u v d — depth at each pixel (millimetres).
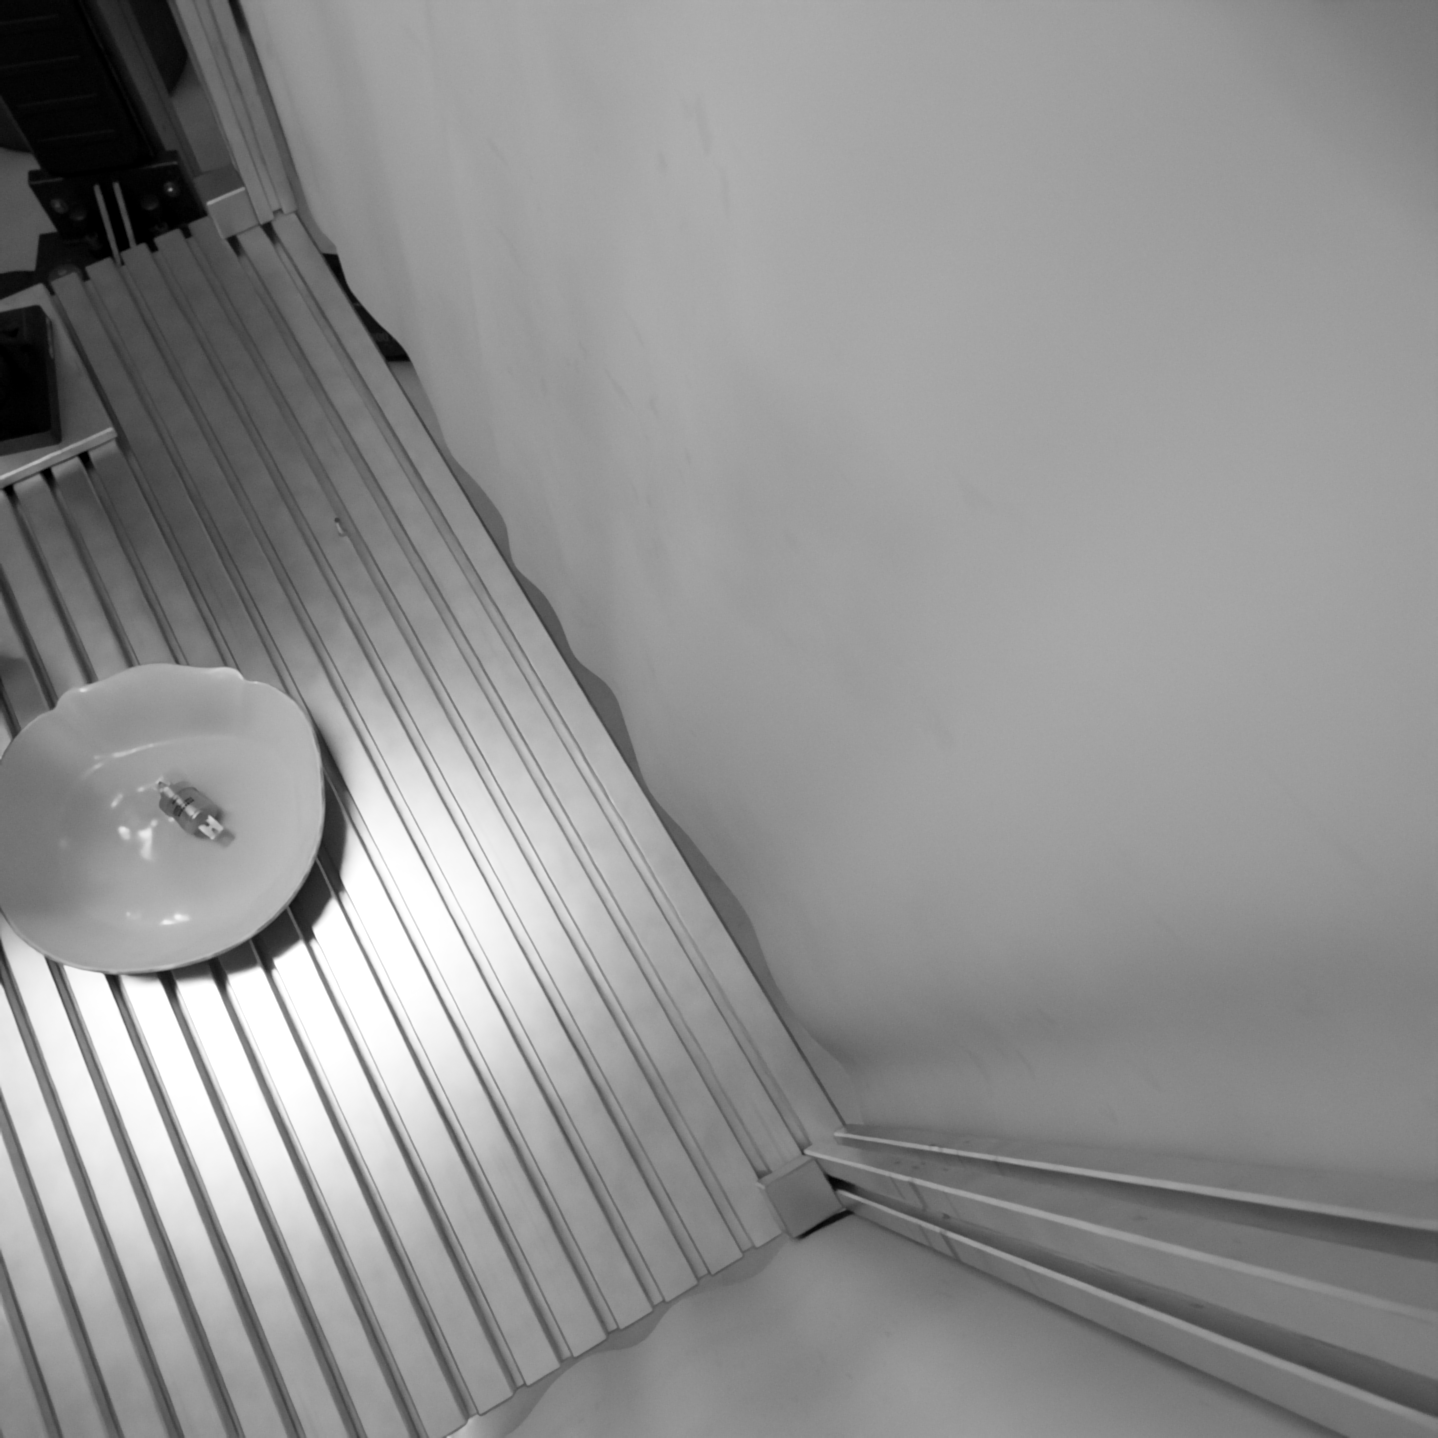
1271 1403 224
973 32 161
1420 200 120
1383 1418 172
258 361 815
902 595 273
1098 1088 314
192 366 800
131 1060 637
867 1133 545
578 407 441
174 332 811
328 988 654
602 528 517
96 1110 628
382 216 629
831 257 221
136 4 1743
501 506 732
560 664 713
